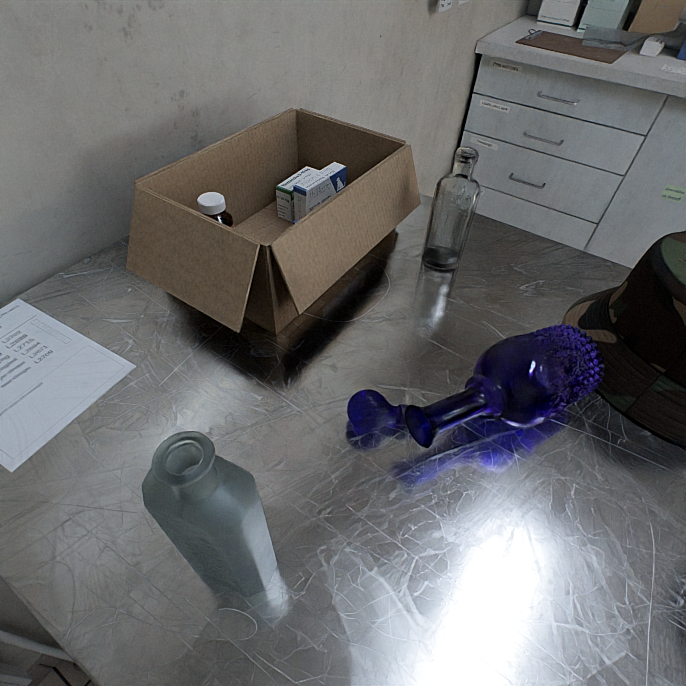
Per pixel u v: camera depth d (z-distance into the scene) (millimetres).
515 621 337
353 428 446
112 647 316
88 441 424
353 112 1049
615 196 1547
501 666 317
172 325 532
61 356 492
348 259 530
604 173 1523
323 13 820
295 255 458
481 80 1563
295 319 548
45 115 514
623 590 354
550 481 415
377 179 550
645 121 1373
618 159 1474
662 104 1325
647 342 454
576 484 414
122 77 568
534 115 1536
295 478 407
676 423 444
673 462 434
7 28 451
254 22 700
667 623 340
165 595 339
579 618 340
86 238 624
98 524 373
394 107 1206
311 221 469
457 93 1540
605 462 431
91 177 592
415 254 649
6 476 398
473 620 336
